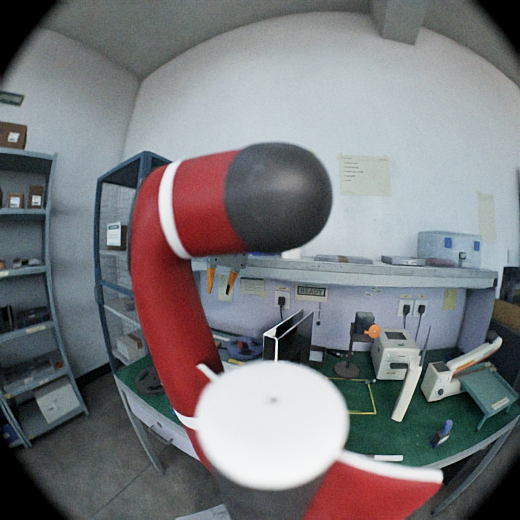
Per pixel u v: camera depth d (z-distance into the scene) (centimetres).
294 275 74.0
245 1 73.8
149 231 15.3
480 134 53.8
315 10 79.2
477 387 28.1
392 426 38.2
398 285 61.3
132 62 110.0
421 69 63.8
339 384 64.7
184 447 44.3
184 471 68.1
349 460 7.4
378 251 87.8
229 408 7.4
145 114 138.5
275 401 8.6
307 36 86.9
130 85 131.3
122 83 120.0
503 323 36.4
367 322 48.0
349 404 53.0
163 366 18.6
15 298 46.0
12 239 44.6
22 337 46.9
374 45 72.7
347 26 75.8
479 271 46.6
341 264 68.0
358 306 87.6
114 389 117.0
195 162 15.5
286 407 7.7
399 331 72.7
